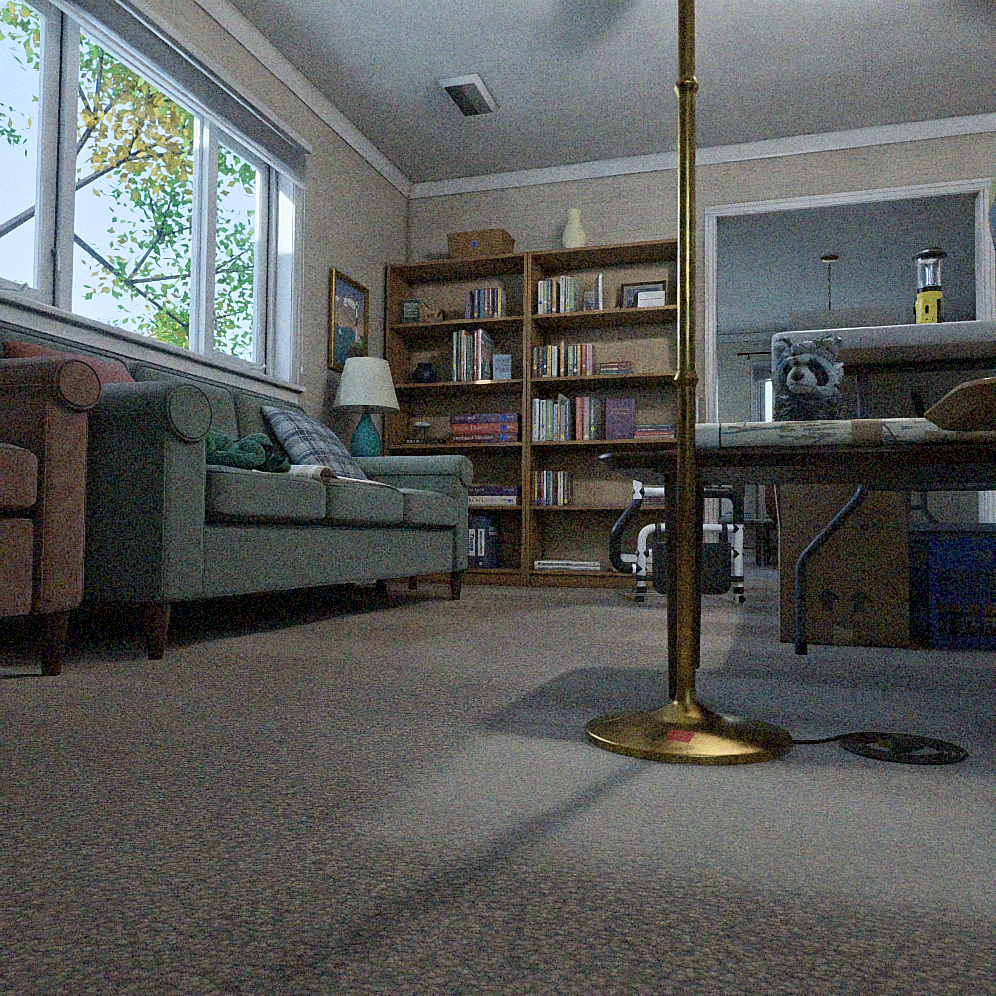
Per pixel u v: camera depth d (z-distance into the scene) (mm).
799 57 3914
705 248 4841
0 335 2299
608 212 5033
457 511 3578
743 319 8631
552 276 5095
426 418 5298
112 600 1911
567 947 590
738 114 4447
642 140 4749
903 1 3499
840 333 1904
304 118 4225
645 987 538
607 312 4678
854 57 3910
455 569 3629
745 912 647
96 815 854
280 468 2402
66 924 617
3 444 1541
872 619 2235
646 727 1160
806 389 1453
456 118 4518
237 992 528
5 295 2520
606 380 4737
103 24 2878
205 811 870
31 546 1608
